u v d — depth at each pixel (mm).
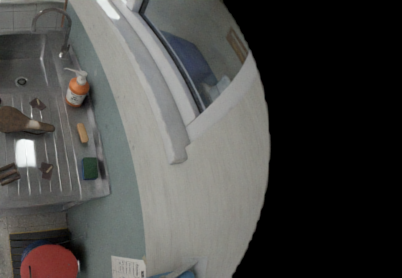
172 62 416
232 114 207
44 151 933
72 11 1022
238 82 179
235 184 199
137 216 596
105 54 744
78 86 899
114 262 735
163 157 465
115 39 635
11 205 831
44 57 1408
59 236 1517
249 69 122
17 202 837
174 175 416
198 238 290
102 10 582
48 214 1678
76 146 942
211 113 290
